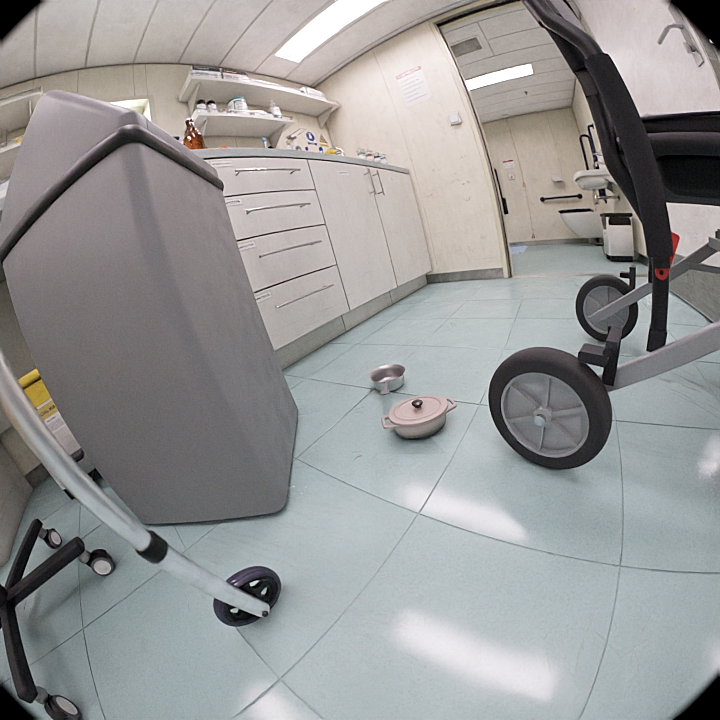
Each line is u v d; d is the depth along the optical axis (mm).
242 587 220
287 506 429
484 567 248
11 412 66
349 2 667
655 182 110
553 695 80
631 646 77
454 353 807
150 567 315
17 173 134
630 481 247
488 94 1921
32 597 167
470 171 1394
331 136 1807
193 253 326
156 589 274
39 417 83
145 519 394
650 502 201
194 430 327
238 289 487
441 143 1394
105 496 114
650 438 282
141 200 218
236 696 135
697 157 84
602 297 552
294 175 950
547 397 306
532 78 1445
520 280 1469
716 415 214
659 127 92
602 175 1343
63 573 258
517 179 2974
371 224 1350
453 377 682
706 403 249
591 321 608
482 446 439
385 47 1122
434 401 521
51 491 558
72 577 257
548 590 188
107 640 162
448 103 1200
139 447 329
